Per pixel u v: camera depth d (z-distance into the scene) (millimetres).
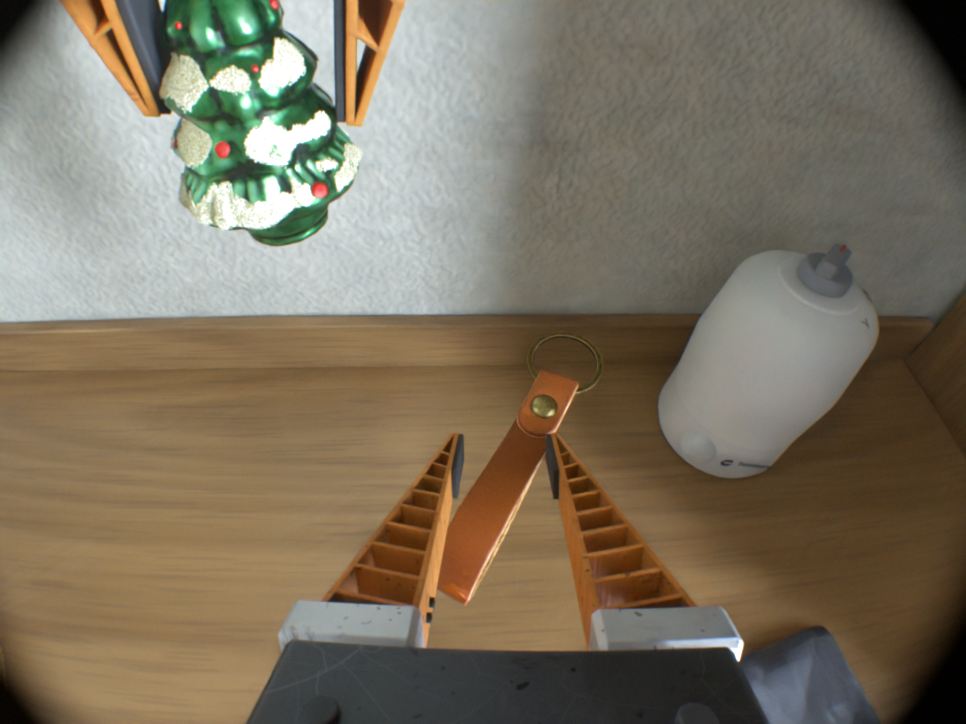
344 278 286
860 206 261
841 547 259
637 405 320
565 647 225
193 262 270
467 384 325
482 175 241
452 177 241
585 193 251
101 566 235
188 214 246
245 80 73
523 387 325
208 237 258
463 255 278
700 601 240
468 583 165
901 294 318
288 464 281
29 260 258
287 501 267
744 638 228
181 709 197
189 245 261
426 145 227
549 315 314
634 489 280
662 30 192
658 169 242
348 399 313
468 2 182
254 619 226
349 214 254
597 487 155
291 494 269
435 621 231
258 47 74
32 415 292
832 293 203
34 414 292
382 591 119
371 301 301
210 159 80
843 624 230
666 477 286
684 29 191
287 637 95
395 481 277
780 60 200
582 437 302
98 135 209
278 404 308
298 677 77
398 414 307
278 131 80
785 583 246
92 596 225
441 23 188
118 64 72
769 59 200
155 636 216
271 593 235
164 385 313
